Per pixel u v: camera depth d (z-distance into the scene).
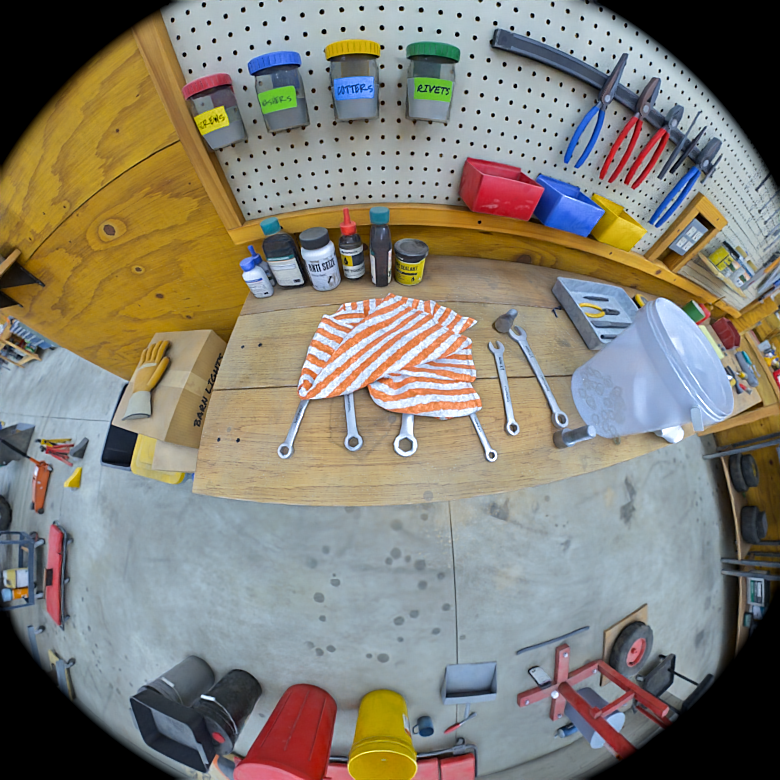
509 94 0.142
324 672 0.612
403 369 0.294
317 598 0.802
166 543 0.846
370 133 0.213
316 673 0.606
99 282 0.345
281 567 0.863
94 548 0.716
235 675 0.513
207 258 0.405
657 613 0.519
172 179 0.221
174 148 0.175
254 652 0.630
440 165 0.259
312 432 0.286
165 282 0.432
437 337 0.317
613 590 0.688
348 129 0.205
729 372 0.324
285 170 0.251
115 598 0.596
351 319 0.344
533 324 0.373
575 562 0.812
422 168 0.266
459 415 0.273
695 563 0.586
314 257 0.327
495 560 0.871
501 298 0.402
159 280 0.419
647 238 0.287
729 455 0.741
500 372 0.319
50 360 1.566
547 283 0.436
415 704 0.520
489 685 0.543
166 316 0.551
